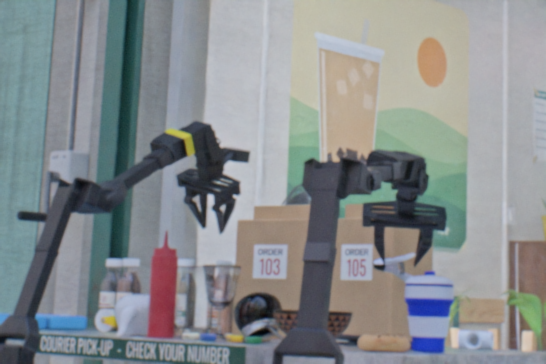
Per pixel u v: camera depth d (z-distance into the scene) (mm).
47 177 3715
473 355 2312
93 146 3787
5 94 4103
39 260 2358
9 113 4072
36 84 4012
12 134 4042
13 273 3911
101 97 3805
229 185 2665
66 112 3895
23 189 3956
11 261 3928
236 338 2509
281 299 2834
